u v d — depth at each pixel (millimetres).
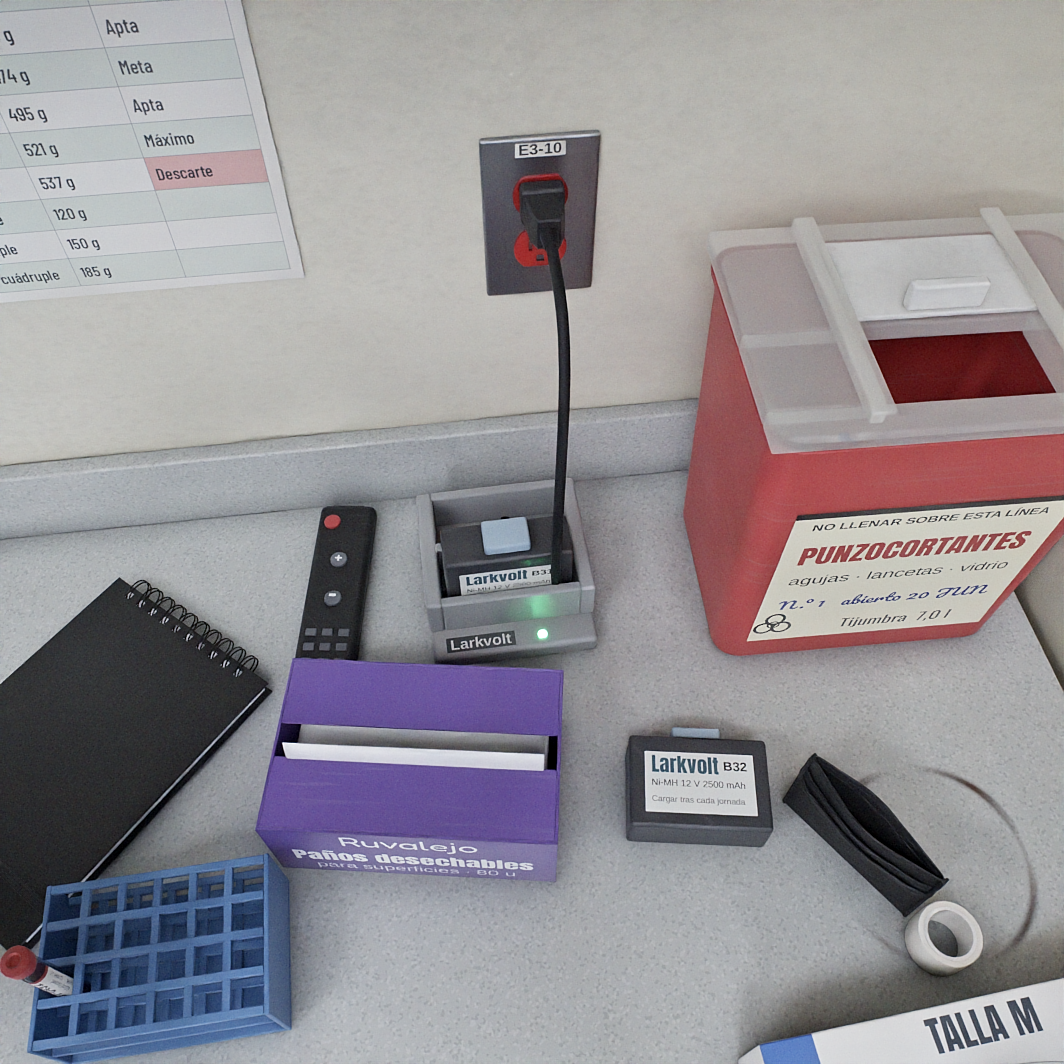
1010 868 601
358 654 696
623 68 525
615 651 696
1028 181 620
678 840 605
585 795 632
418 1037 547
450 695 594
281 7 476
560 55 514
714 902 591
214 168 541
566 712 668
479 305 650
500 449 748
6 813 607
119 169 534
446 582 659
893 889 571
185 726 644
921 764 643
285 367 674
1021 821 619
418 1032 549
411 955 574
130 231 567
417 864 584
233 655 696
